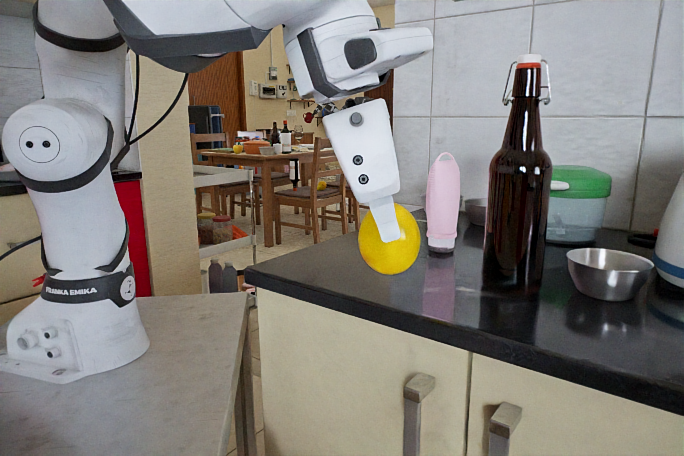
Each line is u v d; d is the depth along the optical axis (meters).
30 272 1.535
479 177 0.994
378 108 0.359
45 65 0.646
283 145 3.872
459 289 0.570
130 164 1.816
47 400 0.624
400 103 1.072
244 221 4.847
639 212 0.831
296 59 0.416
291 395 0.680
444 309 0.512
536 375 0.454
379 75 0.458
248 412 1.025
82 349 0.675
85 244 0.660
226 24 0.351
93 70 0.637
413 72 1.039
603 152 0.847
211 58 0.395
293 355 0.661
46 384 0.661
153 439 0.548
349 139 0.358
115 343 0.703
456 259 0.688
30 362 0.702
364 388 0.592
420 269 0.644
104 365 0.692
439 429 0.534
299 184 7.387
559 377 0.419
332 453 0.650
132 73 1.706
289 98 7.857
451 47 0.978
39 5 0.606
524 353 0.434
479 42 0.942
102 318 0.689
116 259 0.687
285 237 4.207
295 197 3.779
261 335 0.695
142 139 1.770
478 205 0.872
